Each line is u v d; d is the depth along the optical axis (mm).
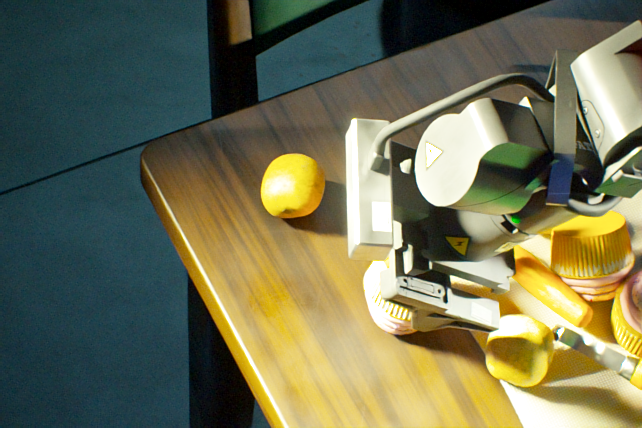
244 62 1575
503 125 1135
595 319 1395
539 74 1524
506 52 1534
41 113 2398
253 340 1362
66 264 2273
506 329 1335
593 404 1354
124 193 2338
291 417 1329
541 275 1380
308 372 1351
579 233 1363
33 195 2326
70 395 2173
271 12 1555
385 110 1491
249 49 1568
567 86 1166
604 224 1372
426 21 2535
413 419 1336
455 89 1508
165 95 2430
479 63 1526
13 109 2398
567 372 1367
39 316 2229
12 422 2147
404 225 1239
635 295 1347
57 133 2382
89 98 2417
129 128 2395
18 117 2391
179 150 1453
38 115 2396
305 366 1354
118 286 2261
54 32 2474
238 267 1397
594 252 1357
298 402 1337
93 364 2198
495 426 1338
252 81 1595
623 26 1560
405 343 1371
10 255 2274
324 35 2507
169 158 1448
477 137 1136
